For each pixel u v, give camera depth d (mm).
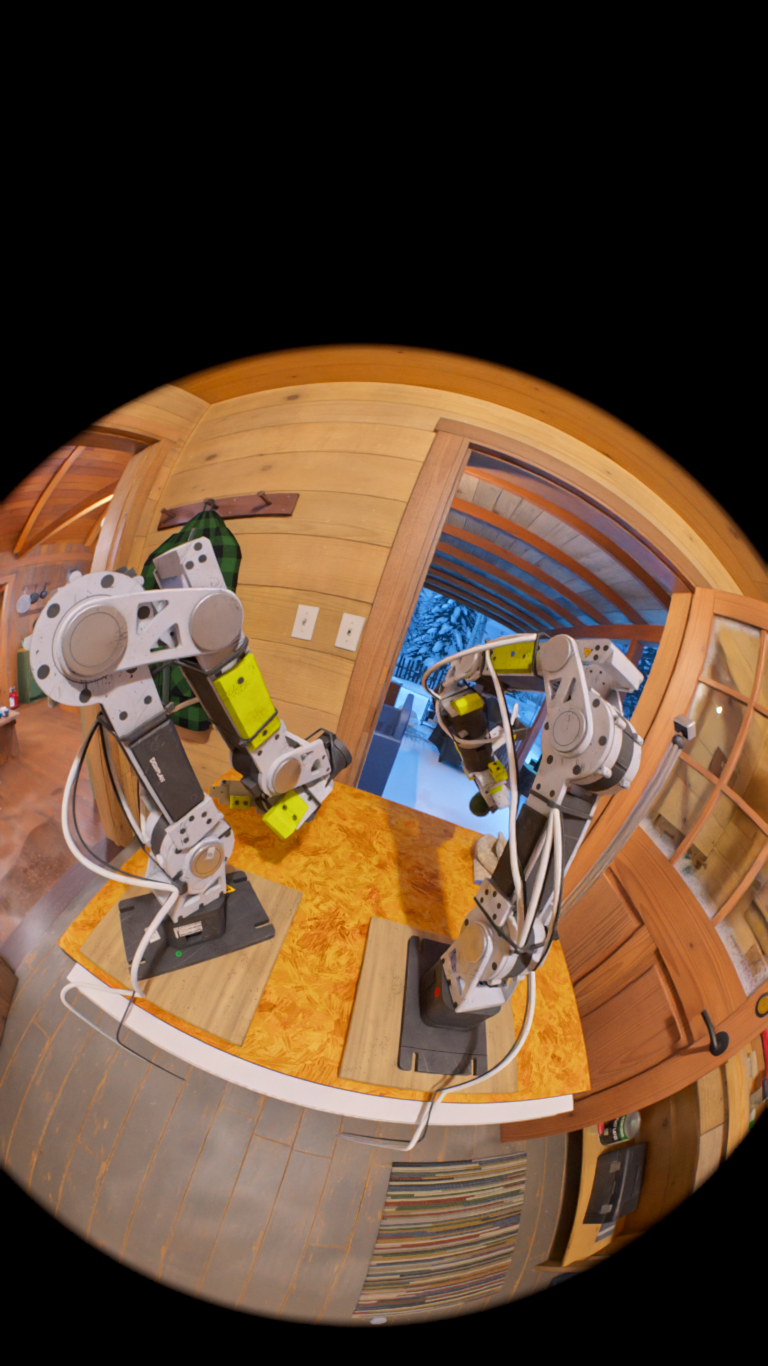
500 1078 294
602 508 301
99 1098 467
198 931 326
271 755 293
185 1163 433
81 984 240
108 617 94
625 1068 439
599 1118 403
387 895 544
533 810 248
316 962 401
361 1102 262
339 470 446
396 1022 343
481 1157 638
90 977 259
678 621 460
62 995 220
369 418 268
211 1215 290
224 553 572
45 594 1675
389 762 1935
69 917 925
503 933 258
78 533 1369
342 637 794
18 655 1827
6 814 1080
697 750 638
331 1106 251
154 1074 650
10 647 1604
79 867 1134
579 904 915
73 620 77
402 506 515
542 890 227
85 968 265
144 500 406
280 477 466
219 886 325
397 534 568
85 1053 565
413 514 517
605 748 175
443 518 531
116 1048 651
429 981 362
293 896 464
